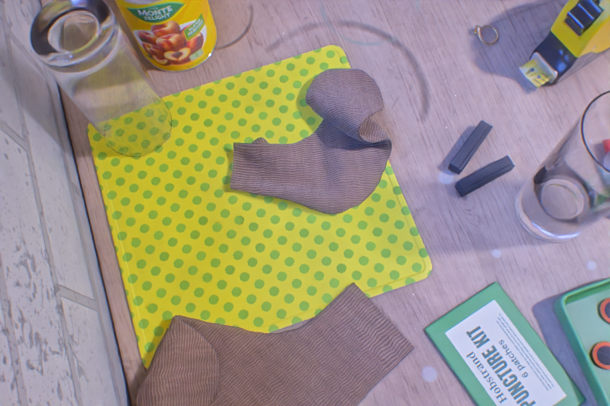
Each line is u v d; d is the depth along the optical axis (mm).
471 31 566
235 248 505
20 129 434
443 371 470
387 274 494
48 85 539
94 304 469
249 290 494
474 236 504
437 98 545
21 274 357
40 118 487
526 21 567
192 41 529
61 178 491
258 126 541
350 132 503
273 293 492
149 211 518
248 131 539
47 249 411
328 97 521
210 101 550
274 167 516
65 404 358
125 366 480
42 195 435
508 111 539
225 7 584
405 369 472
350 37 568
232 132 540
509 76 550
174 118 546
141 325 488
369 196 516
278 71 558
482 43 561
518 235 503
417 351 476
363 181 513
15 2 518
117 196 524
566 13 488
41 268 390
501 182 518
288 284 494
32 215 404
